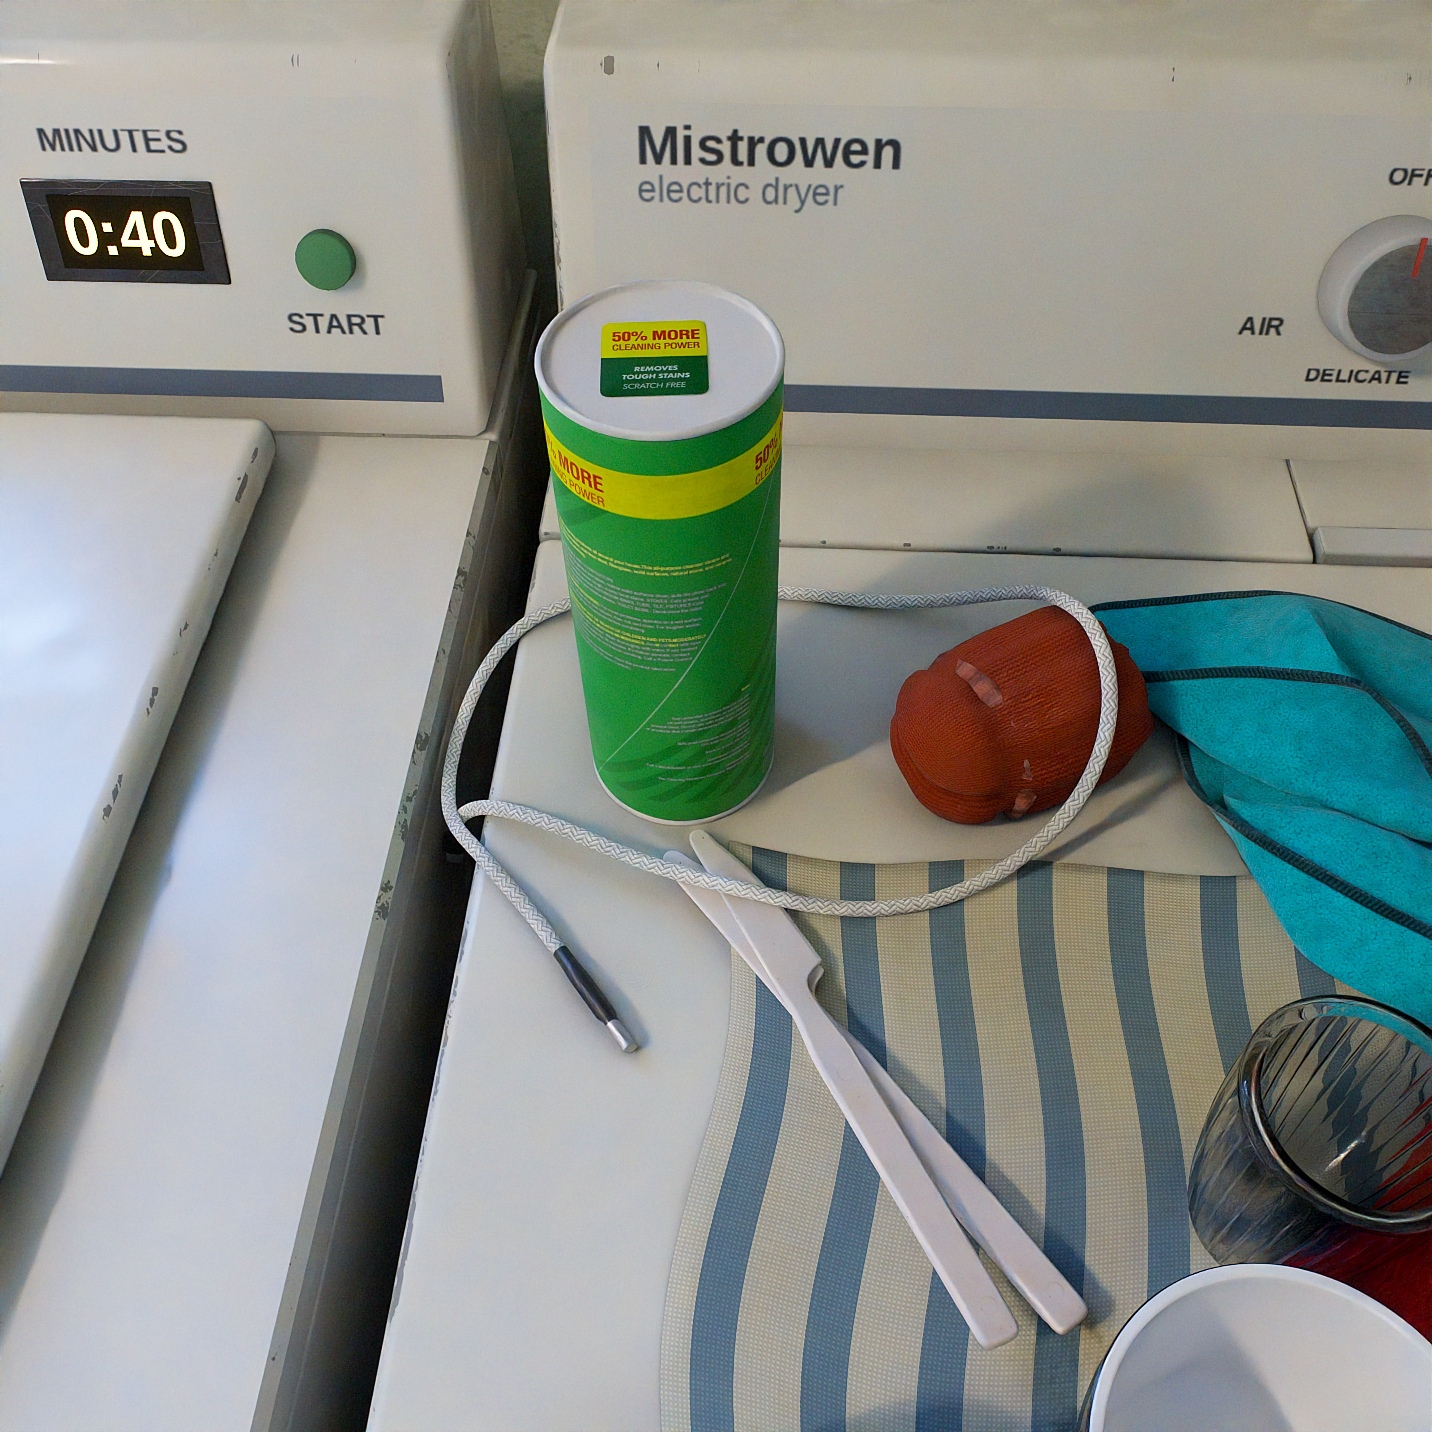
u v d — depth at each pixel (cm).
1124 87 51.3
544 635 53.8
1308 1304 32.5
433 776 52.0
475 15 55.7
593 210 55.0
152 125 54.0
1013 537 56.8
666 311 37.6
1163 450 59.6
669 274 56.3
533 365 68.8
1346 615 52.5
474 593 57.7
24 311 58.8
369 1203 45.6
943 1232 37.6
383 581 55.7
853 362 58.1
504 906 46.3
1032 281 55.6
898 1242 39.3
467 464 60.0
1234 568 55.6
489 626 60.9
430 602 54.9
